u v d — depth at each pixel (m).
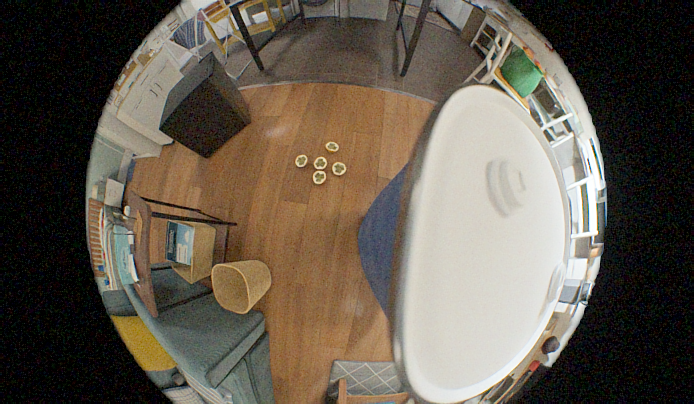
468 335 0.072
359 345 0.677
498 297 0.076
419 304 0.083
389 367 0.637
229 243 0.761
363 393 0.593
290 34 1.084
